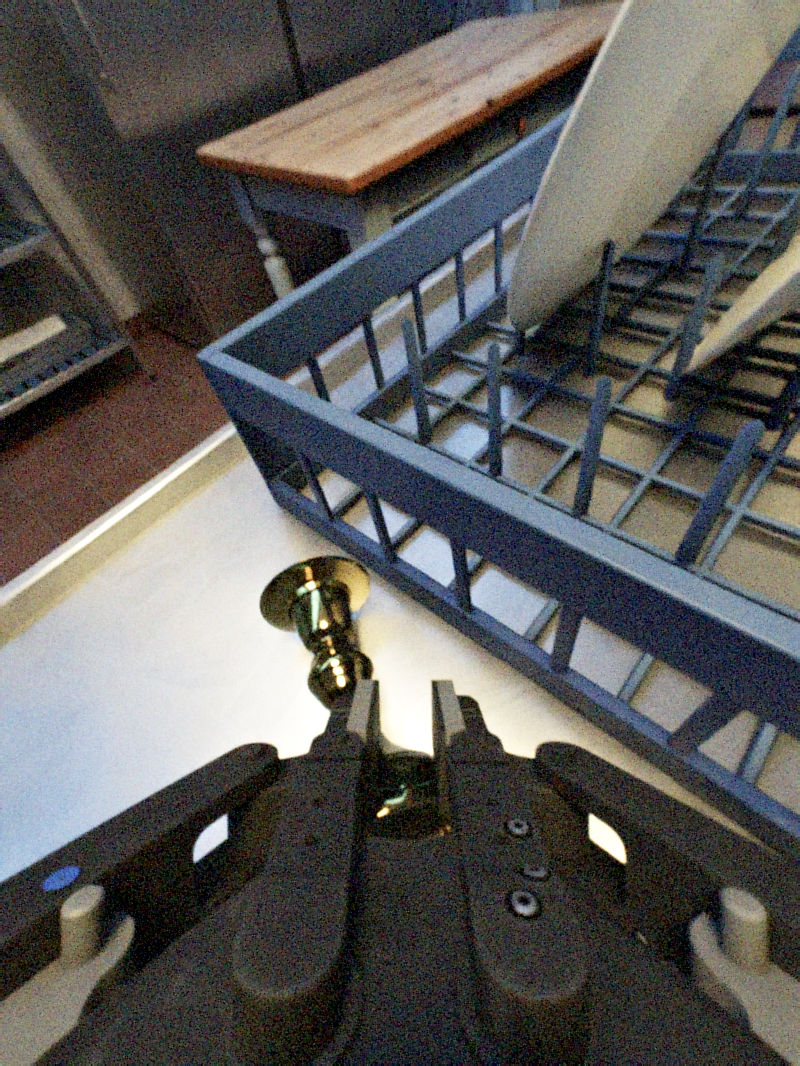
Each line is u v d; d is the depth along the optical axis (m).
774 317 0.197
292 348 0.237
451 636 0.217
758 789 0.149
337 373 0.353
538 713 0.190
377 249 0.248
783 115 0.337
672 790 0.167
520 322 0.282
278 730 0.204
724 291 0.339
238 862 0.100
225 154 1.368
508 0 5.076
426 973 0.058
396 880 0.071
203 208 1.760
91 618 0.260
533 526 0.124
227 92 1.666
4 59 1.681
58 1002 0.063
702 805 0.164
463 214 0.283
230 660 0.229
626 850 0.085
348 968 0.058
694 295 0.342
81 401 2.218
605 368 0.311
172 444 1.888
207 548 0.276
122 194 1.744
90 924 0.068
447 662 0.210
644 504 0.242
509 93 1.254
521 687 0.198
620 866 0.098
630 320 0.324
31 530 1.719
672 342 0.307
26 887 0.071
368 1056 0.050
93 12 1.375
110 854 0.077
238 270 1.953
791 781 0.164
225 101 1.672
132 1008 0.055
